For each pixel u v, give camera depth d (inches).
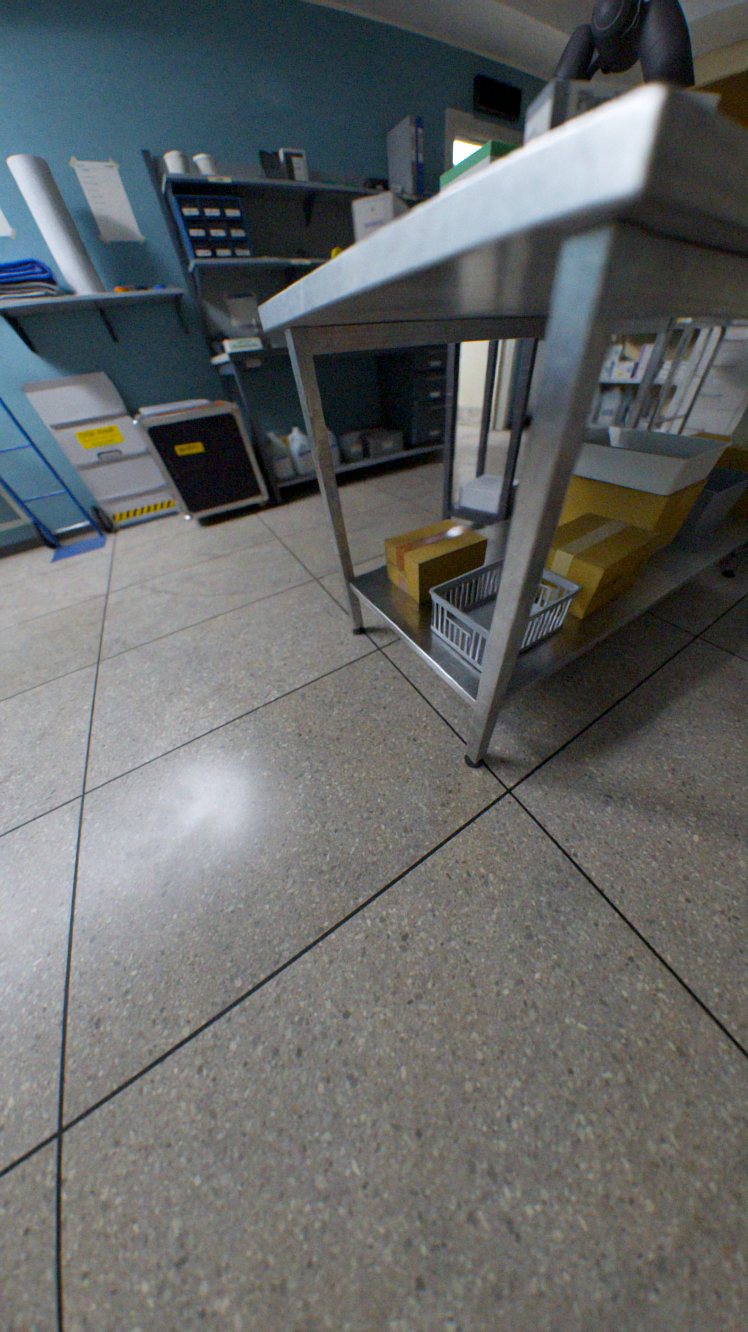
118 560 76.11
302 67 61.53
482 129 82.33
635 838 26.53
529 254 10.05
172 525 90.59
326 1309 13.34
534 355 43.24
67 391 73.50
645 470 33.87
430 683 40.49
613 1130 16.45
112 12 46.15
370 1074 18.68
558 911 23.56
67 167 55.42
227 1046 19.86
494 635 19.39
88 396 75.80
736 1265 13.07
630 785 29.67
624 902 23.58
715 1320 12.13
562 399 10.33
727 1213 14.15
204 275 73.87
